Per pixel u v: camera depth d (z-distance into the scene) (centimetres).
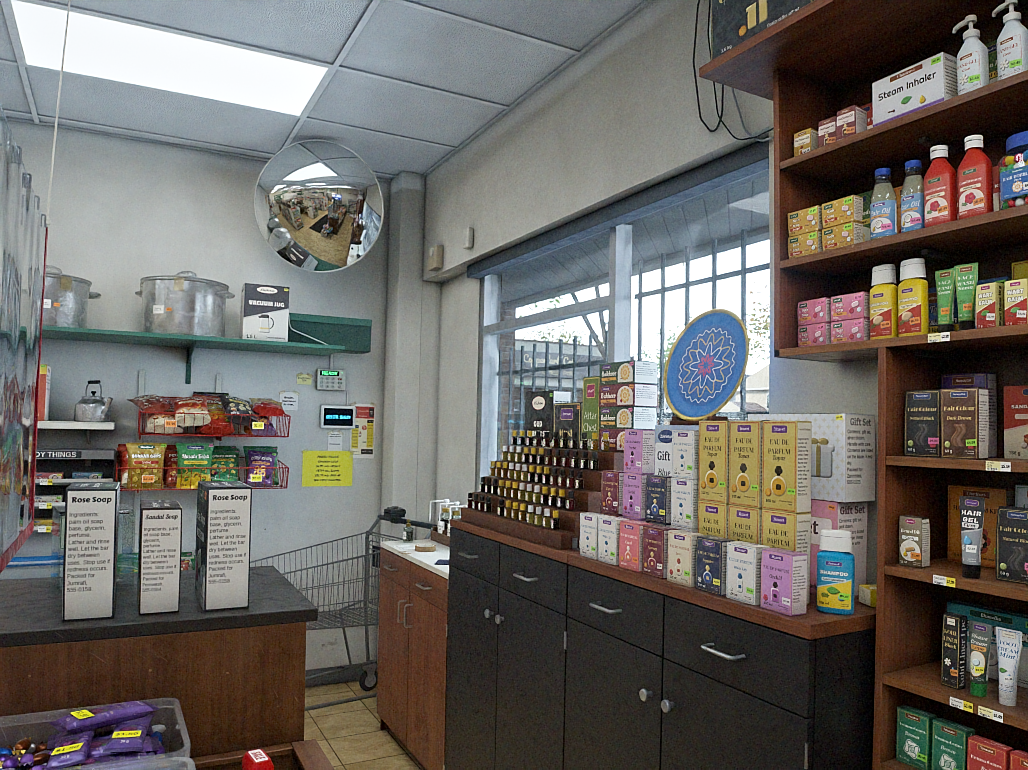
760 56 172.6
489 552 267.8
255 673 112.5
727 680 162.2
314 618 116.9
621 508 217.3
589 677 209.1
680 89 244.0
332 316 423.8
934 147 143.9
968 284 140.0
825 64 175.1
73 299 349.8
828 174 179.0
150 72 317.7
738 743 158.4
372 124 375.2
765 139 208.3
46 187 375.8
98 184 387.3
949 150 157.5
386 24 279.4
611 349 295.8
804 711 143.5
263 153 416.1
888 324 154.7
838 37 162.6
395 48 297.6
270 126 379.2
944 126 148.1
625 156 270.1
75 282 350.7
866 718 150.7
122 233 392.3
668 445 220.2
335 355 444.9
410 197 446.5
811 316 173.1
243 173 422.5
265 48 298.3
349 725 376.9
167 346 401.5
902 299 151.7
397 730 345.6
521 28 280.6
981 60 136.1
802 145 175.5
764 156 217.0
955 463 136.2
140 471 359.2
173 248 404.1
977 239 144.0
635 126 265.4
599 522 211.7
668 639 180.2
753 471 171.0
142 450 361.0
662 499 199.4
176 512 112.0
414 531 441.8
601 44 286.6
